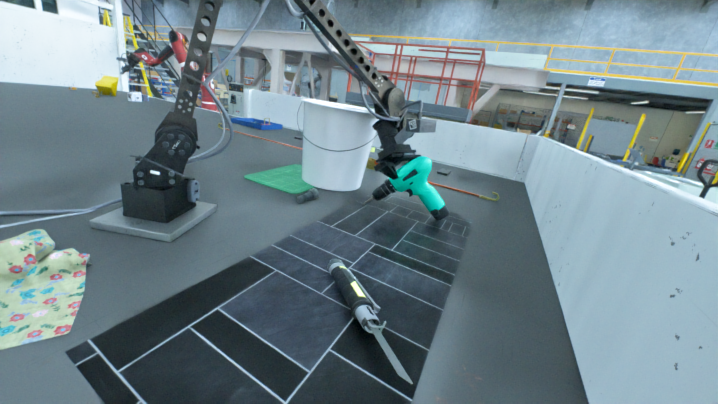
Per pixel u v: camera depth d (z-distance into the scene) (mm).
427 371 327
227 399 266
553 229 661
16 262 354
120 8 3069
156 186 528
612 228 379
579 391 328
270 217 655
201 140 1339
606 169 460
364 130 849
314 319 377
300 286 437
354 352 336
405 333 376
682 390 200
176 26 7341
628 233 336
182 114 521
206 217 610
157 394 260
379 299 434
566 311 445
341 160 862
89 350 290
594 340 337
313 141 862
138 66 5904
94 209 556
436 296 461
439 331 389
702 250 221
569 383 337
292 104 2161
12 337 290
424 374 322
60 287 362
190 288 398
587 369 332
